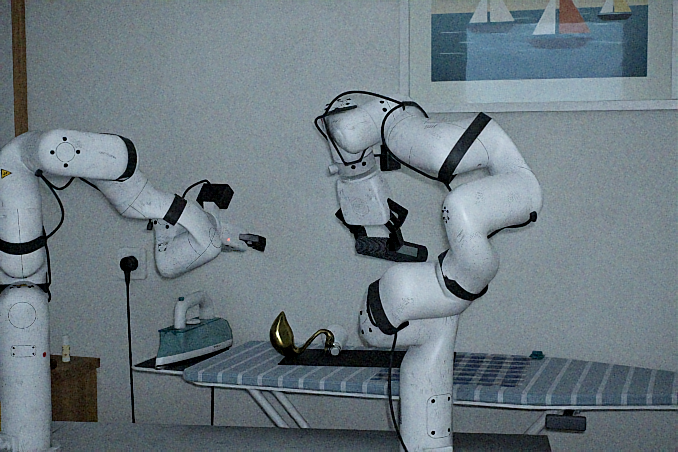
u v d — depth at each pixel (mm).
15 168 1999
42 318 1992
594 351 2435
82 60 2790
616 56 2363
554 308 2456
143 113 2746
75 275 2845
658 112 2353
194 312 2743
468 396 2097
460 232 1662
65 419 2704
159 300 2772
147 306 2784
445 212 1682
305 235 2633
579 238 2426
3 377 1995
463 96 2477
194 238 2141
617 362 2421
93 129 2795
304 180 2623
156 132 2739
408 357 1927
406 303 1770
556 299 2453
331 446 2073
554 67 2407
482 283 1744
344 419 2637
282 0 2606
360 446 2072
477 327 2515
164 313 2770
